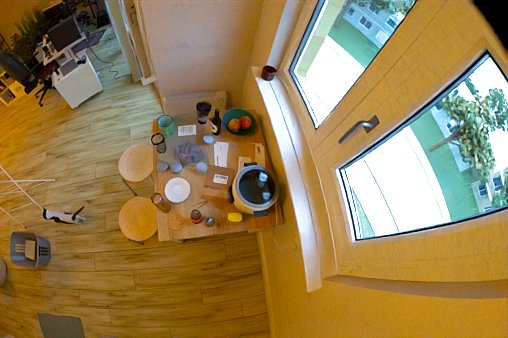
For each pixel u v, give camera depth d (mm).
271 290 1550
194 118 1223
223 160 1164
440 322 187
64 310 1453
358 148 567
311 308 863
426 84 233
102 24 2548
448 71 153
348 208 699
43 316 1372
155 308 1587
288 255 1144
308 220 828
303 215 831
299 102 910
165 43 980
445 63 150
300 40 727
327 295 721
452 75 150
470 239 178
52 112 2001
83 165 1851
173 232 1048
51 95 2080
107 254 1664
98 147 1913
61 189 1765
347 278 666
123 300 1573
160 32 883
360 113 528
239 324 1608
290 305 1146
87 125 1973
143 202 1362
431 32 141
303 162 893
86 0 2229
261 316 1638
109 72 2210
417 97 276
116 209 1774
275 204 1115
